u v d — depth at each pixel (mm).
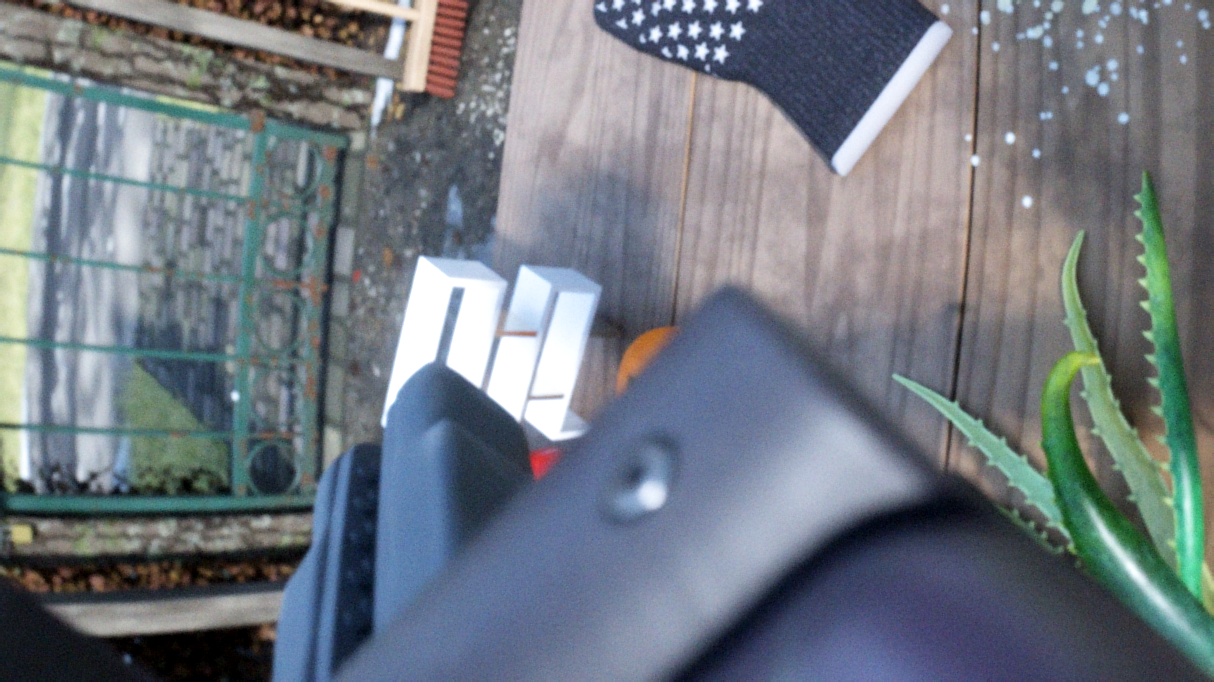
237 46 2247
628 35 554
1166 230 347
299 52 1925
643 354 455
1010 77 407
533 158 612
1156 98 360
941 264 412
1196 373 326
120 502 1651
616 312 537
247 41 1821
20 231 6874
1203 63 348
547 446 556
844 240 448
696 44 515
